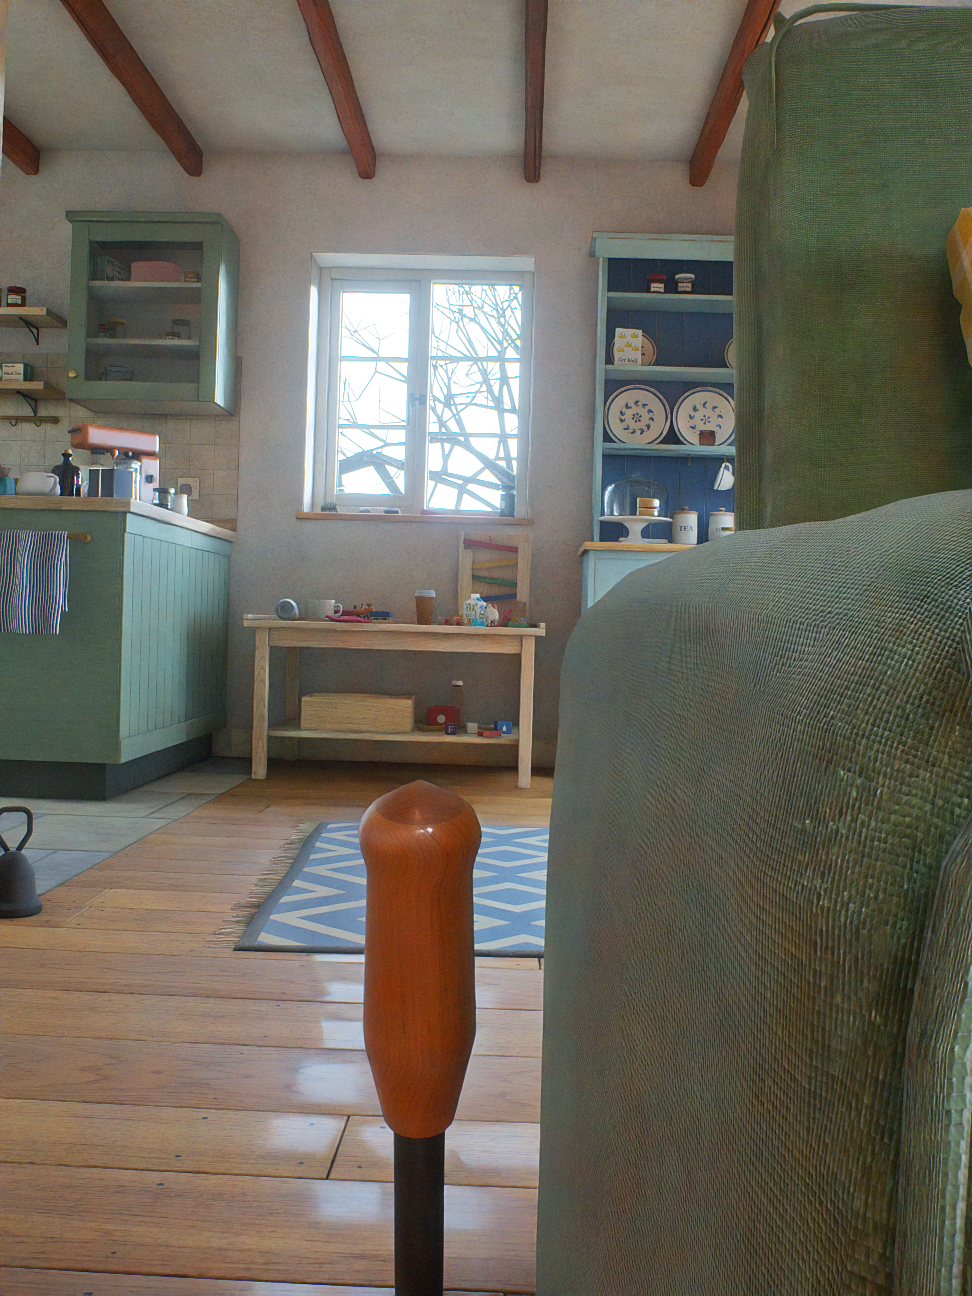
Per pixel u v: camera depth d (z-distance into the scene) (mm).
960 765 113
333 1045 1629
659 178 4886
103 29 3724
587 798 418
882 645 129
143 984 1868
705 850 185
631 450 4717
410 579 4941
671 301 4730
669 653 250
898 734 120
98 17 3676
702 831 189
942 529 141
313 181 4918
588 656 580
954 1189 104
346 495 5158
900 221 805
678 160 4869
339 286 5141
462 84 4233
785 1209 131
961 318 733
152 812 3521
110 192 4938
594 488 4767
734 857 160
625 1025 251
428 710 4602
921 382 779
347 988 1886
